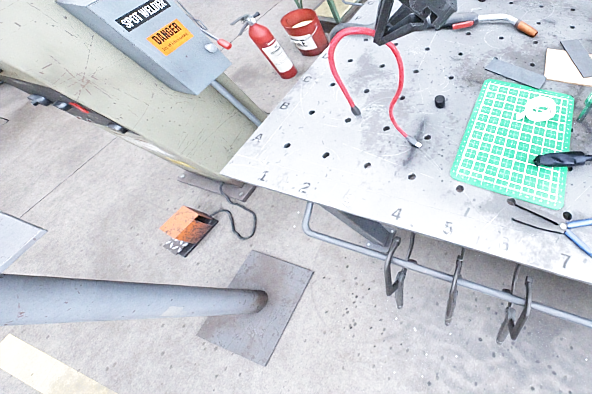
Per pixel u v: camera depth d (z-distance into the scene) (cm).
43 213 142.1
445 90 63.2
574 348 100.4
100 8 72.7
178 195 144.8
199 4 267.6
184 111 108.5
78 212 141.6
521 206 45.0
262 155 54.6
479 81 64.4
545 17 78.9
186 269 122.6
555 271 40.0
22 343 108.8
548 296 110.4
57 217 140.4
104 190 148.6
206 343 106.2
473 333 104.3
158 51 86.6
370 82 65.9
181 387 98.8
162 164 157.1
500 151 52.4
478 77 65.3
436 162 51.9
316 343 104.7
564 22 77.0
